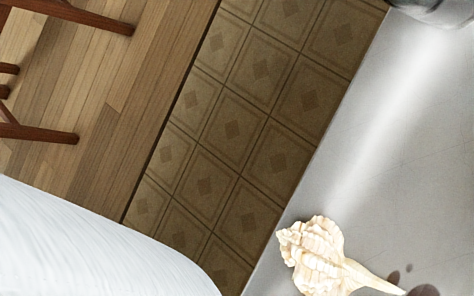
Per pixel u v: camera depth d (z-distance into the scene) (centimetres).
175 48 168.3
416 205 41.0
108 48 184.2
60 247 9.2
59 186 193.2
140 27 176.9
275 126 147.7
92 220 12.5
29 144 203.7
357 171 43.6
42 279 8.2
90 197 184.5
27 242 8.3
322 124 140.3
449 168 39.9
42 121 200.5
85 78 189.4
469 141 39.3
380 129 42.8
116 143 179.5
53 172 195.4
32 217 9.1
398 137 42.0
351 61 137.1
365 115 43.6
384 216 42.2
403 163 41.7
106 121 182.6
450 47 40.4
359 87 44.0
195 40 164.3
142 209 171.6
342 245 42.6
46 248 8.7
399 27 42.5
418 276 40.6
